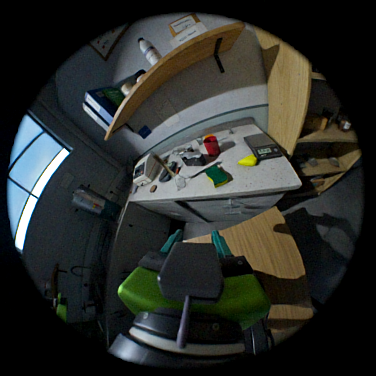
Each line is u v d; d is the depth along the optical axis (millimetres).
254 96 263
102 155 853
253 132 384
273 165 243
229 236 303
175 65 153
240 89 261
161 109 475
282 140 297
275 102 195
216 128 557
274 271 137
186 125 592
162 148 847
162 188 540
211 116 489
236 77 201
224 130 548
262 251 203
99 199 600
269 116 317
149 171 640
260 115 356
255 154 292
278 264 142
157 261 55
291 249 138
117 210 758
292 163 403
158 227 1086
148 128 631
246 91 257
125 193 951
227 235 310
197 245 51
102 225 813
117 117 328
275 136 353
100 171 860
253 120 412
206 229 1095
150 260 55
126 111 355
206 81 272
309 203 441
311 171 267
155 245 978
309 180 371
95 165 794
